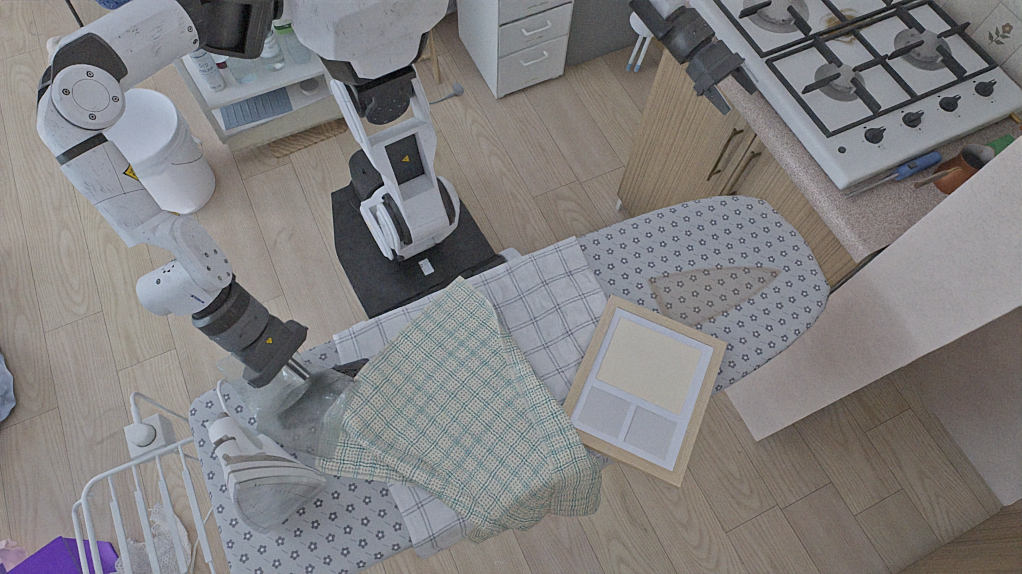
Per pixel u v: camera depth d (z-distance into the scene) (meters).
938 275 1.128
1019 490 1.864
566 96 2.561
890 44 1.409
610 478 1.950
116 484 1.911
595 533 1.884
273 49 2.232
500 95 2.509
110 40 0.816
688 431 1.087
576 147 2.459
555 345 1.180
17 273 2.190
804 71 1.371
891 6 1.441
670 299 1.225
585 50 2.574
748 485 1.950
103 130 0.810
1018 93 1.359
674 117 1.713
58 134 0.787
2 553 1.760
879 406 2.061
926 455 1.999
